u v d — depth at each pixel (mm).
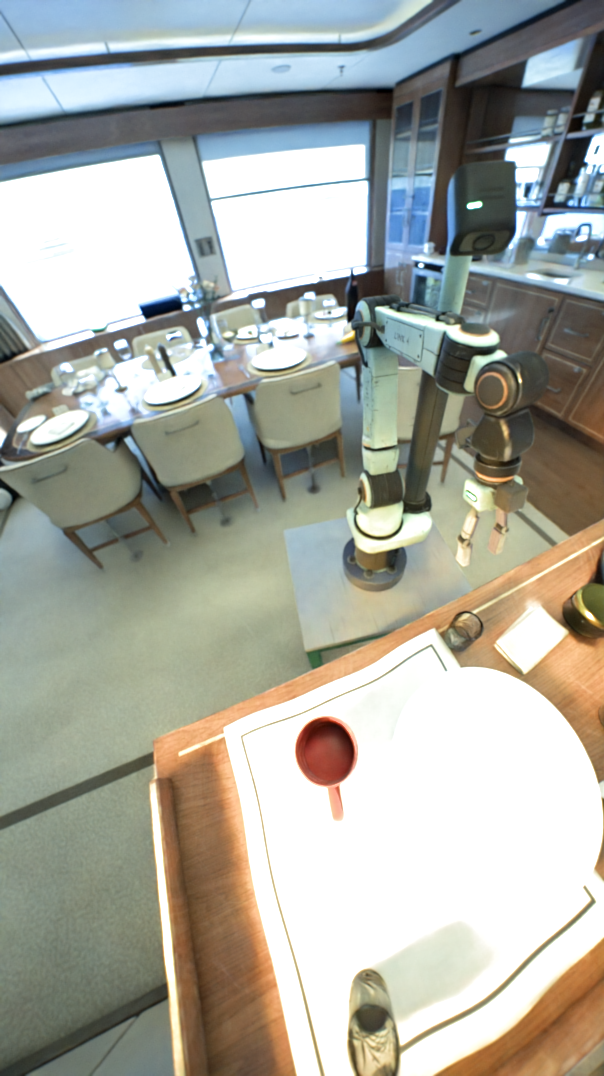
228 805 402
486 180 268
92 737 1229
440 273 2613
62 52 1292
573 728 414
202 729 469
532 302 2002
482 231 283
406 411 1521
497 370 235
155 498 2192
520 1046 251
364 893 333
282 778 418
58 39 1198
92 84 1639
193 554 1824
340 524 935
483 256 2539
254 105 2266
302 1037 268
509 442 260
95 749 1198
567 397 2045
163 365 1880
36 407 1731
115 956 819
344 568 801
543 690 451
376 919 318
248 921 326
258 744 449
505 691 443
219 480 2238
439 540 861
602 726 410
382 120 2660
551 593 550
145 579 1742
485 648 504
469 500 326
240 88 2087
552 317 1924
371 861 351
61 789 1112
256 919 327
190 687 1336
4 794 1111
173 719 1255
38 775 1148
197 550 1841
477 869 325
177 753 449
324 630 732
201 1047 263
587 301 1704
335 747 434
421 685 479
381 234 3389
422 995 278
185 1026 257
